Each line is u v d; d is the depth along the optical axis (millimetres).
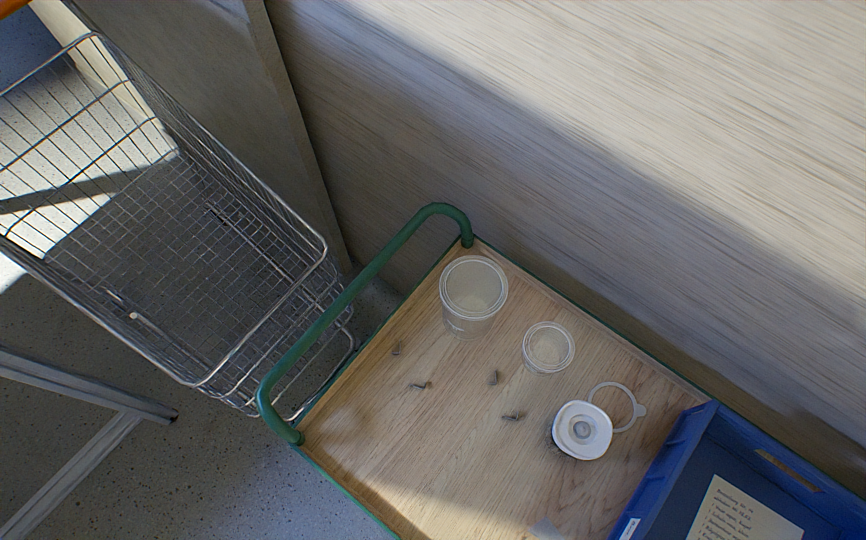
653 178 689
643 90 595
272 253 1991
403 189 1227
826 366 745
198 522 1618
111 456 1696
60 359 1825
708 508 819
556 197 862
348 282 1943
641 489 823
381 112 1020
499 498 838
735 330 819
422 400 900
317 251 1168
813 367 764
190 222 2045
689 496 827
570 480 849
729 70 512
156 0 1093
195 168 1682
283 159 1382
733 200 630
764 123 530
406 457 863
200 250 1996
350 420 887
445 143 956
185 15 1055
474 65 747
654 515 719
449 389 908
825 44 441
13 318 1886
